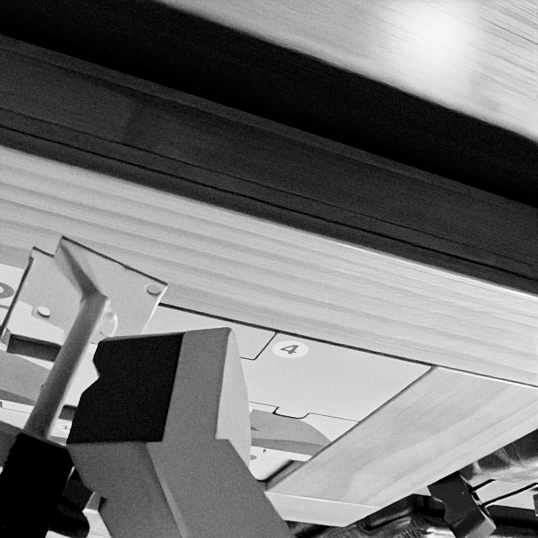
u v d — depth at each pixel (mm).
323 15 213
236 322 272
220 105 236
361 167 250
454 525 533
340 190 239
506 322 269
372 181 248
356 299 256
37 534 65
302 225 223
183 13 212
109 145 207
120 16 213
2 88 201
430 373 307
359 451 391
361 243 230
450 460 403
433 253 242
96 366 72
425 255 240
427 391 322
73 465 72
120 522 71
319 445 383
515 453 437
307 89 238
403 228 242
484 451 391
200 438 63
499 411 342
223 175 220
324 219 230
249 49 224
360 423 357
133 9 211
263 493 57
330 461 405
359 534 1938
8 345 297
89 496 76
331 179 240
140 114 219
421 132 254
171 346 74
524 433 368
